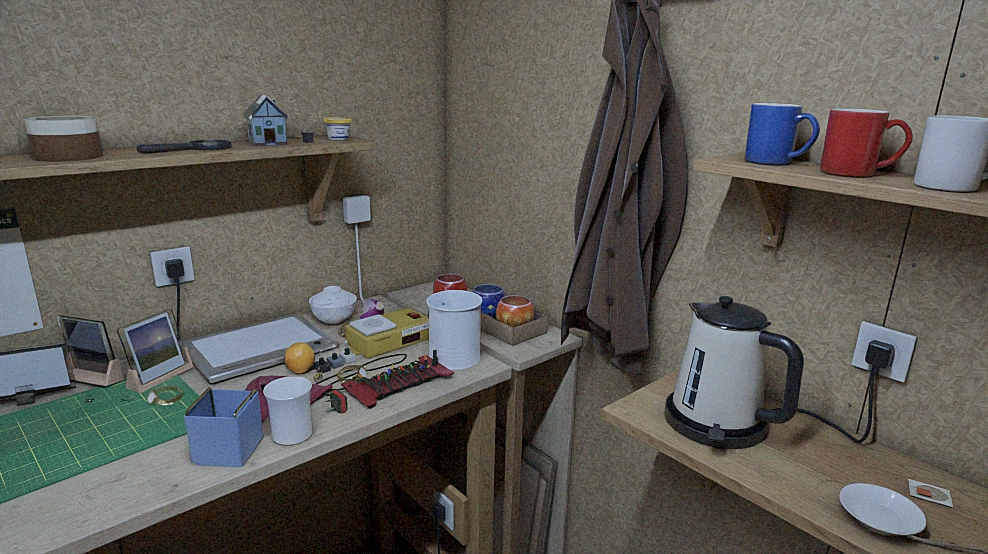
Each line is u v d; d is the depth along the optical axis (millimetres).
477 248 1864
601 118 1249
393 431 1298
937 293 982
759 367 1053
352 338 1498
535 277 1693
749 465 1023
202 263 1499
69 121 1133
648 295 1328
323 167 1533
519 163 1651
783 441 1091
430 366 1400
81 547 909
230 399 1127
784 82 1095
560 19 1448
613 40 1167
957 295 963
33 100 1207
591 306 1308
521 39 1556
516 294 1769
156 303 1454
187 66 1367
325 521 1956
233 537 1753
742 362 1037
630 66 1191
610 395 1568
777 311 1189
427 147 1841
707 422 1073
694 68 1219
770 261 1180
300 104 1556
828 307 1115
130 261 1394
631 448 1550
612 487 1629
